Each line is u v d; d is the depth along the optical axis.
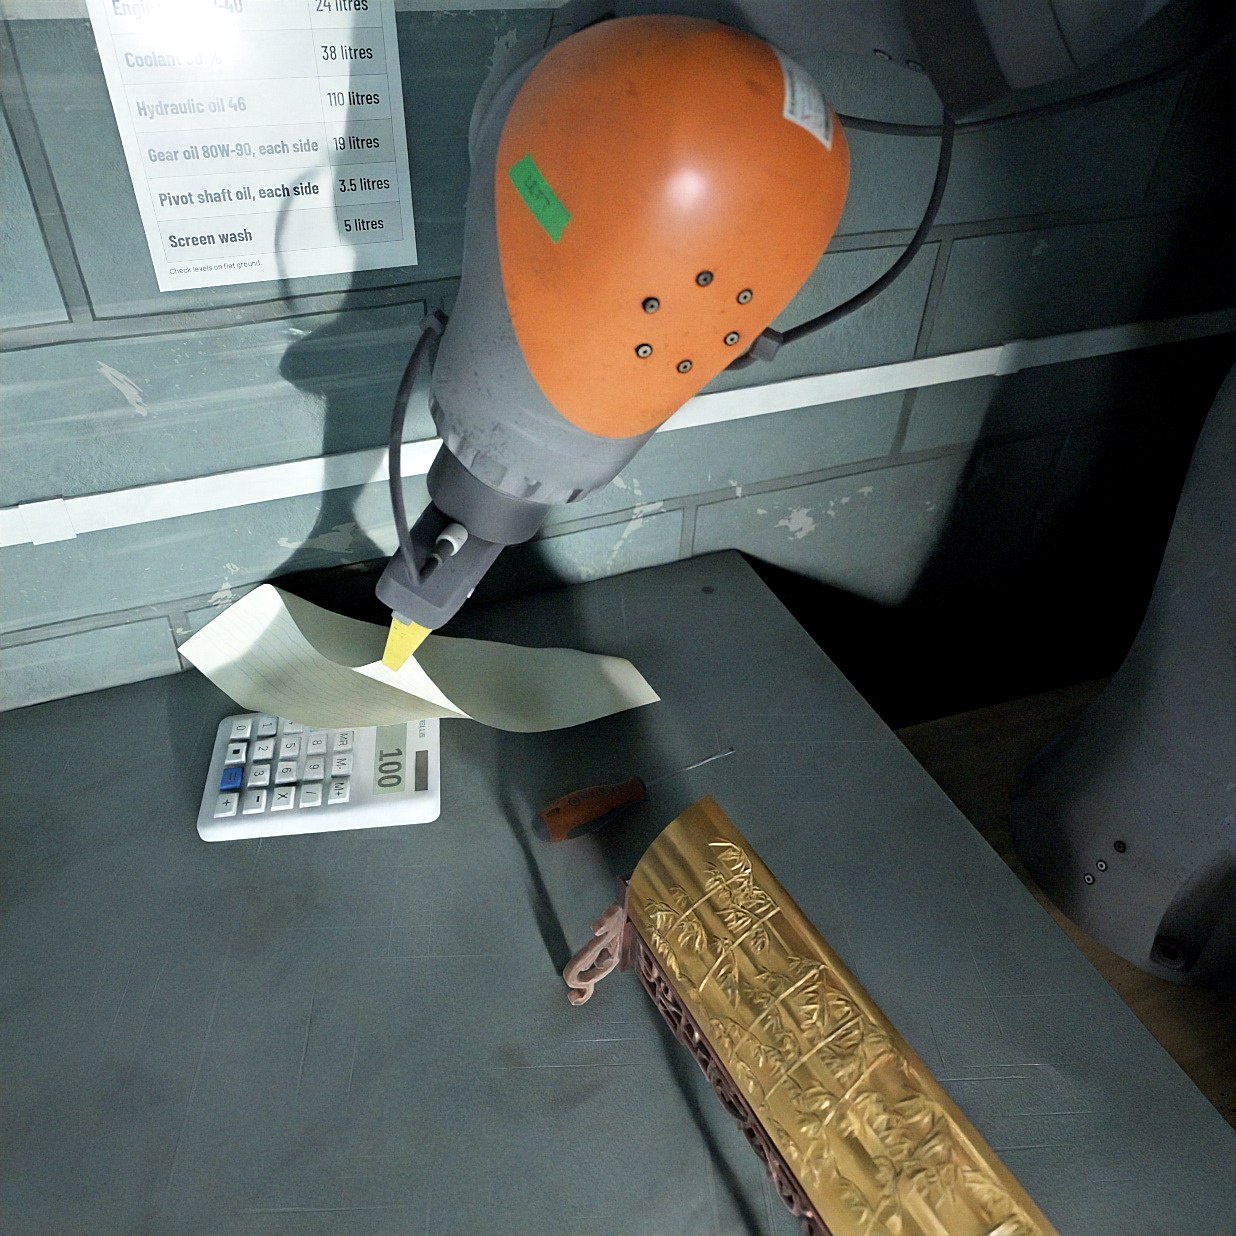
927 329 0.820
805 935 0.429
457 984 0.550
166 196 0.546
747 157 0.341
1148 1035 0.544
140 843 0.613
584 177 0.349
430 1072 0.512
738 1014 0.432
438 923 0.579
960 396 0.881
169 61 0.511
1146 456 1.042
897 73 0.675
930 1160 0.366
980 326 0.841
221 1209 0.459
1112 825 0.702
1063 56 0.358
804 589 0.953
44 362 0.573
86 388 0.590
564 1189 0.472
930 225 0.479
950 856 0.632
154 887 0.589
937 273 0.790
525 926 0.580
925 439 0.896
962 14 0.343
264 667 0.731
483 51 0.567
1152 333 0.925
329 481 0.683
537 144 0.360
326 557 0.724
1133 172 0.807
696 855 0.469
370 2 0.530
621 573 0.847
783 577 0.931
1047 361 0.892
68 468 0.614
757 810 0.654
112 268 0.558
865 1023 0.400
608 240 0.353
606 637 0.781
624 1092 0.508
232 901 0.584
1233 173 0.851
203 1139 0.482
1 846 0.607
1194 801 0.654
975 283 0.811
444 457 0.479
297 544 0.708
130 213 0.545
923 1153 0.368
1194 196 0.849
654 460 0.789
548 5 0.566
